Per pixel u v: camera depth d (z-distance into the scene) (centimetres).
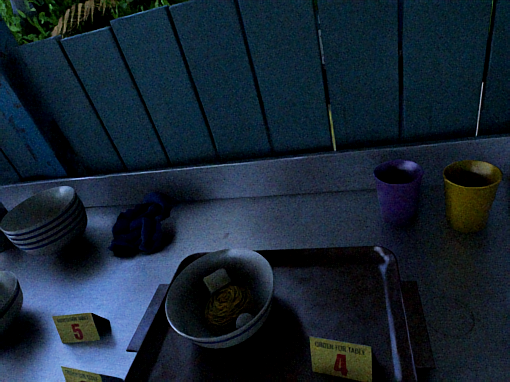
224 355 47.0
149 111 77.3
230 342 43.1
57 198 81.2
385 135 68.6
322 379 41.4
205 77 69.6
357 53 60.8
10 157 96.2
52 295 66.3
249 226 69.0
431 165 63.4
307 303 50.6
